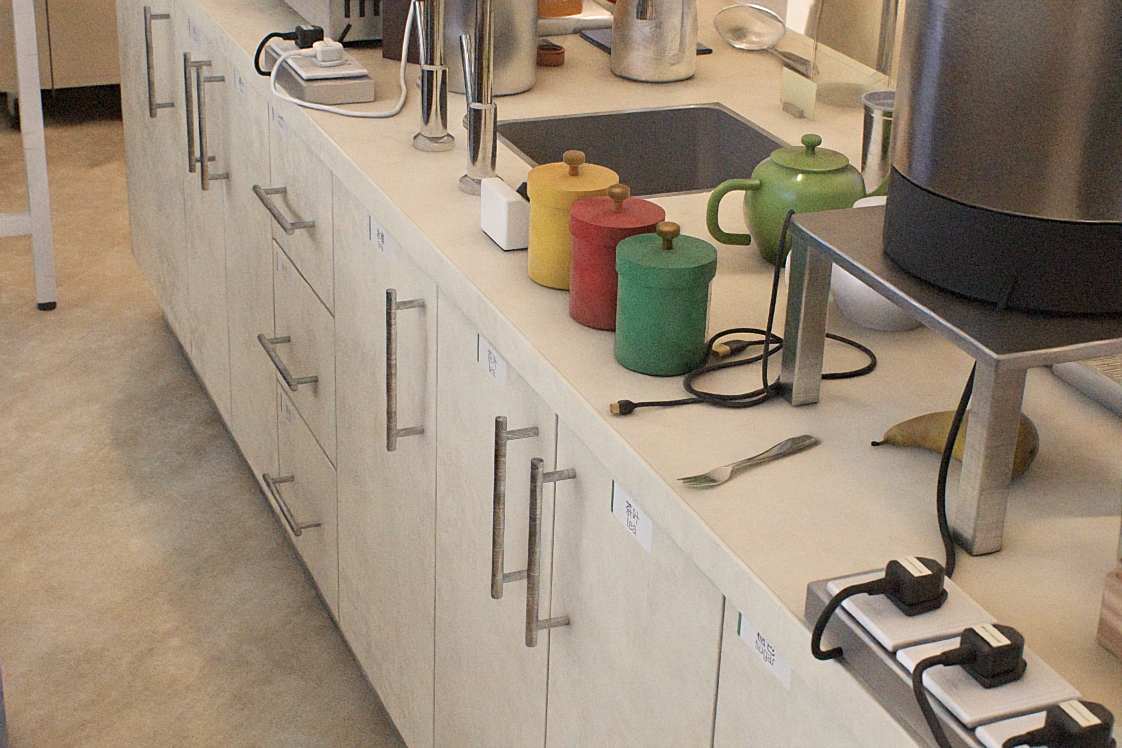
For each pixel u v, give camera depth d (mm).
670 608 1592
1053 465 1578
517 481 1911
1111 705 1254
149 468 3456
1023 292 1424
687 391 1683
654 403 1649
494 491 1846
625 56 2622
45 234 4048
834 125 2467
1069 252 1404
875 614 1274
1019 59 1360
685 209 2142
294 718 2753
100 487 3383
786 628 1353
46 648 2900
